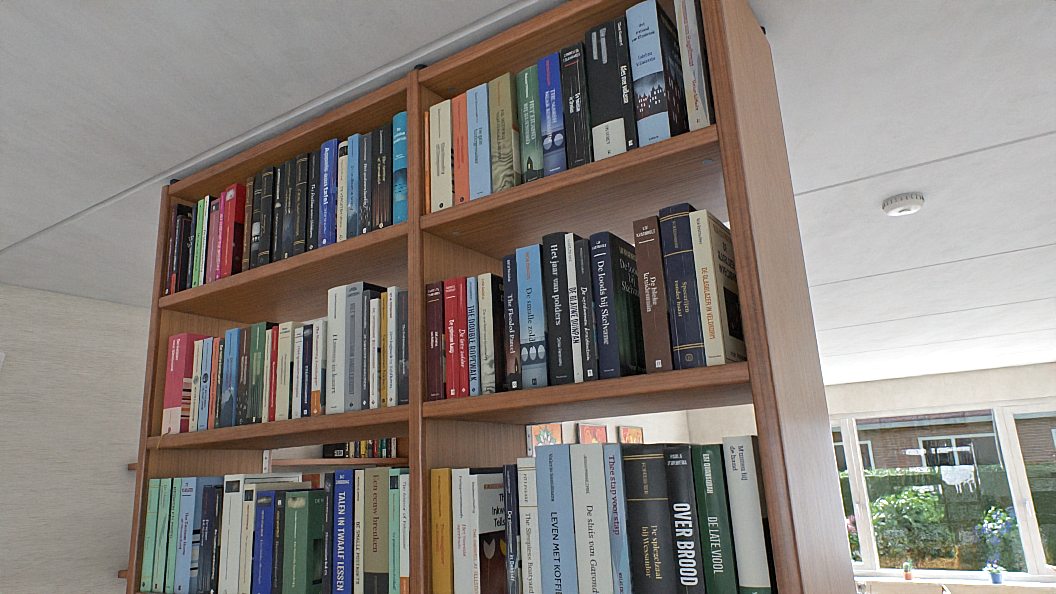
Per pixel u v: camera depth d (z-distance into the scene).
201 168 1.674
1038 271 3.045
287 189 1.450
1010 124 1.656
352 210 1.317
